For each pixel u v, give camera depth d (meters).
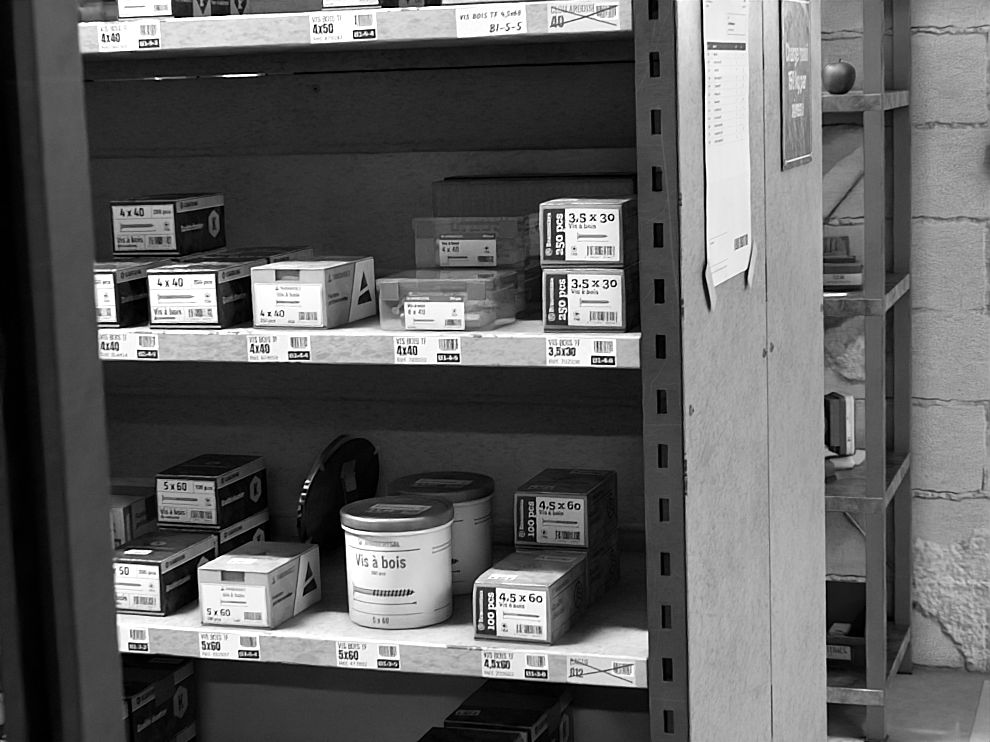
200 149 2.280
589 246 1.752
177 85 2.279
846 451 3.917
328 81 2.218
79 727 0.751
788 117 2.192
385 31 1.763
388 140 2.206
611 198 1.789
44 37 0.716
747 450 2.006
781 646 2.219
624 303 1.751
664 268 1.713
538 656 1.810
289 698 2.358
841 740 3.854
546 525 1.947
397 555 1.883
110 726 0.770
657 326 1.723
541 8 1.714
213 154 2.276
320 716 2.348
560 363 1.759
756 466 2.055
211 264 1.919
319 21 1.781
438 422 2.240
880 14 3.612
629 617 1.912
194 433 2.343
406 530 1.879
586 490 1.944
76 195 0.739
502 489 2.228
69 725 0.752
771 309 2.125
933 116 4.100
